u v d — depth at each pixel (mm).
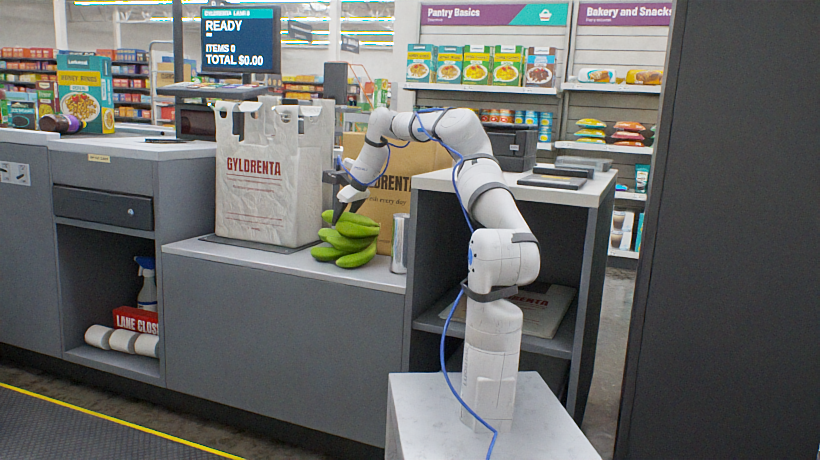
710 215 1103
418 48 4311
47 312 1944
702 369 1154
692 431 1181
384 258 1714
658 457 1214
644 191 3941
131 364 1886
